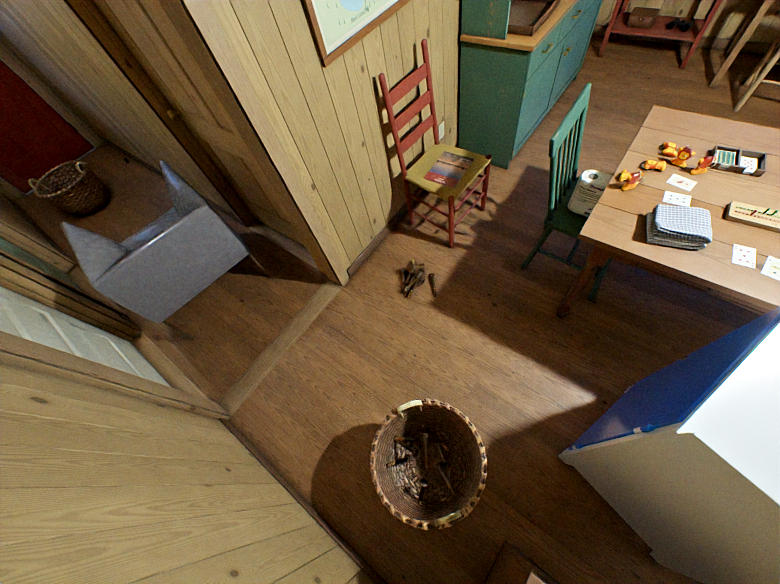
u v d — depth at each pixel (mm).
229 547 914
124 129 2690
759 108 2461
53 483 700
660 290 1877
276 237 2564
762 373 738
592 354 1759
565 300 1749
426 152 2123
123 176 3354
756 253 1123
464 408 1722
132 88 1748
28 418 818
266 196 2125
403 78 1788
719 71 2561
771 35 2652
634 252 1195
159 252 1709
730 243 1154
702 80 2717
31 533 577
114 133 3073
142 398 1365
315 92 1384
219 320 2255
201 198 1799
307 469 1693
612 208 1307
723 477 697
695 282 1134
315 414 1828
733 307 1767
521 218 2291
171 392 1564
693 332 1735
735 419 703
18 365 974
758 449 672
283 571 989
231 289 2377
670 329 1761
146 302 1807
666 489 916
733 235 1168
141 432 1135
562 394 1683
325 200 1730
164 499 903
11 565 513
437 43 1886
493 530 1449
